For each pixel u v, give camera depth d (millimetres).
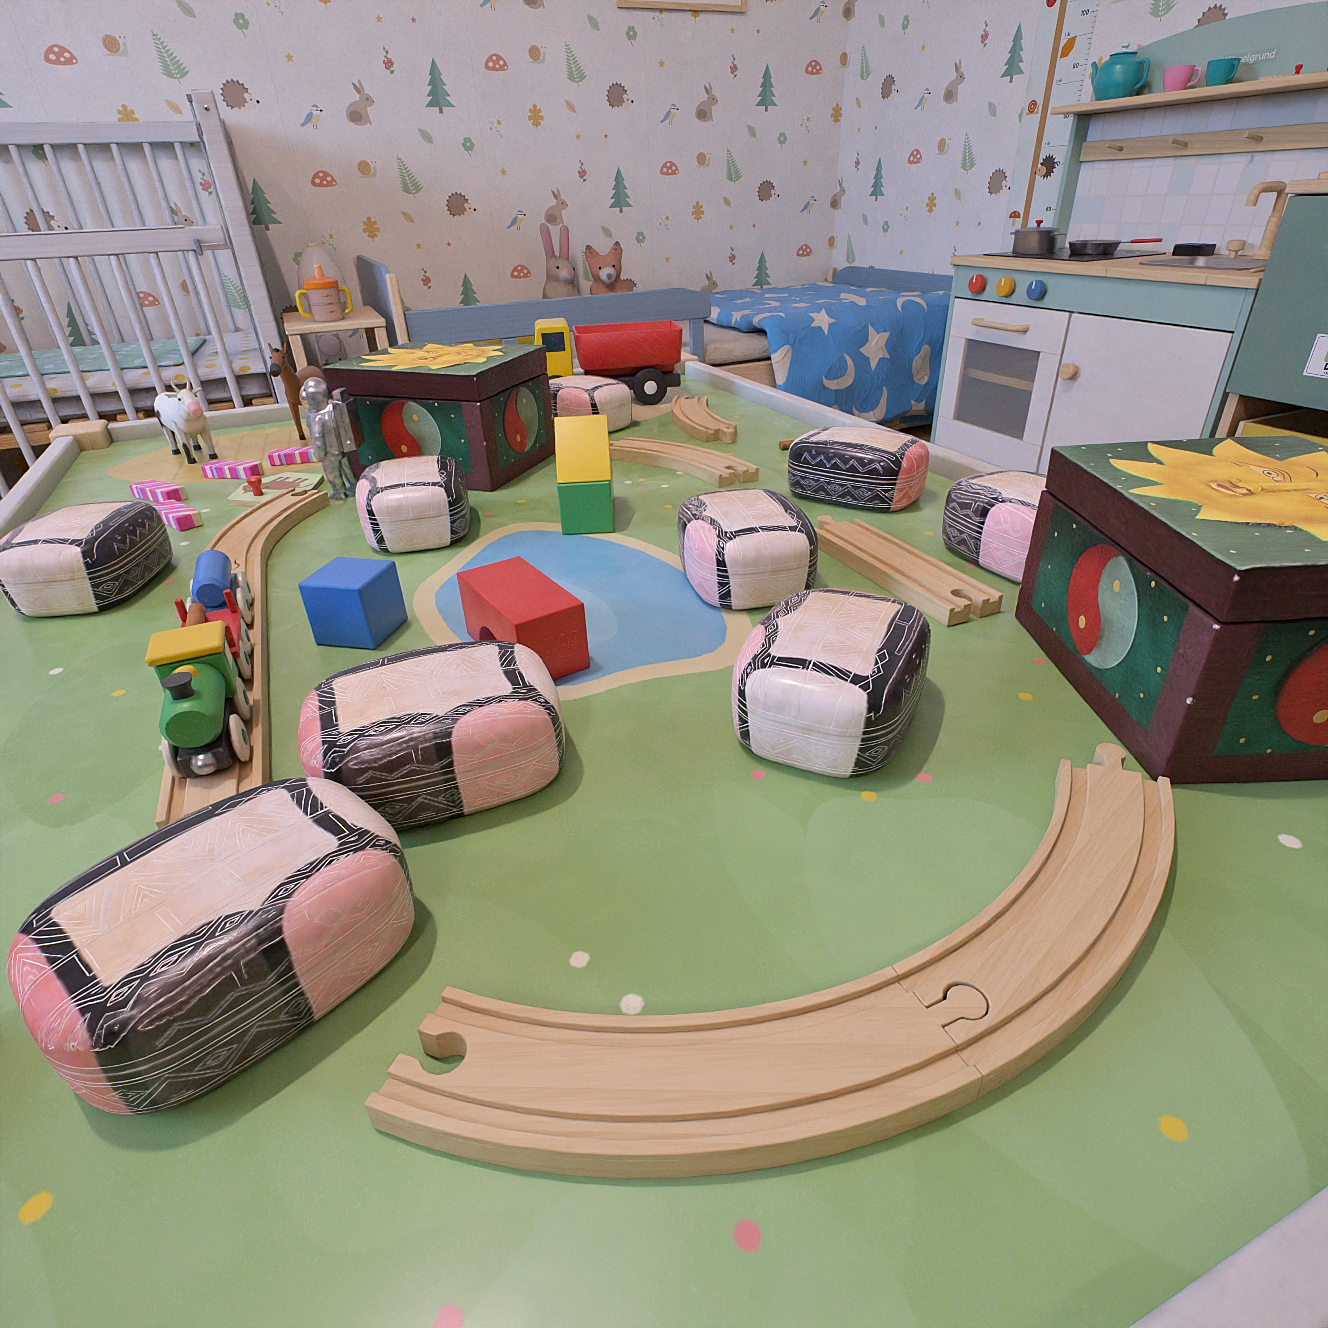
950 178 2336
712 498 517
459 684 328
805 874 297
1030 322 1772
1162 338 1512
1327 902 277
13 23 1834
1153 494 346
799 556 466
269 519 621
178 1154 217
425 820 320
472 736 309
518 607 409
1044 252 1829
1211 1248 190
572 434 590
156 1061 211
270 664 448
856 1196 202
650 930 277
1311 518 314
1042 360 1767
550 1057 225
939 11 2233
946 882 291
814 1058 222
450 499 570
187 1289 190
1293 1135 211
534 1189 206
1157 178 1775
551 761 335
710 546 466
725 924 278
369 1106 215
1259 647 297
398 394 679
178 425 785
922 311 2242
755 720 341
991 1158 209
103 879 241
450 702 318
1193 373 1475
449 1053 238
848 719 320
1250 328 1298
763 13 2452
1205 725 315
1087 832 294
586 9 2264
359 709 317
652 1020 233
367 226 2291
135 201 2028
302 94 2098
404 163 2257
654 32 2357
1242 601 287
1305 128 1499
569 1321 182
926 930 273
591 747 370
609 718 390
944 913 279
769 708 334
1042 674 410
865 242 2733
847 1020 231
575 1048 227
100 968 214
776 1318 181
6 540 501
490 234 2428
